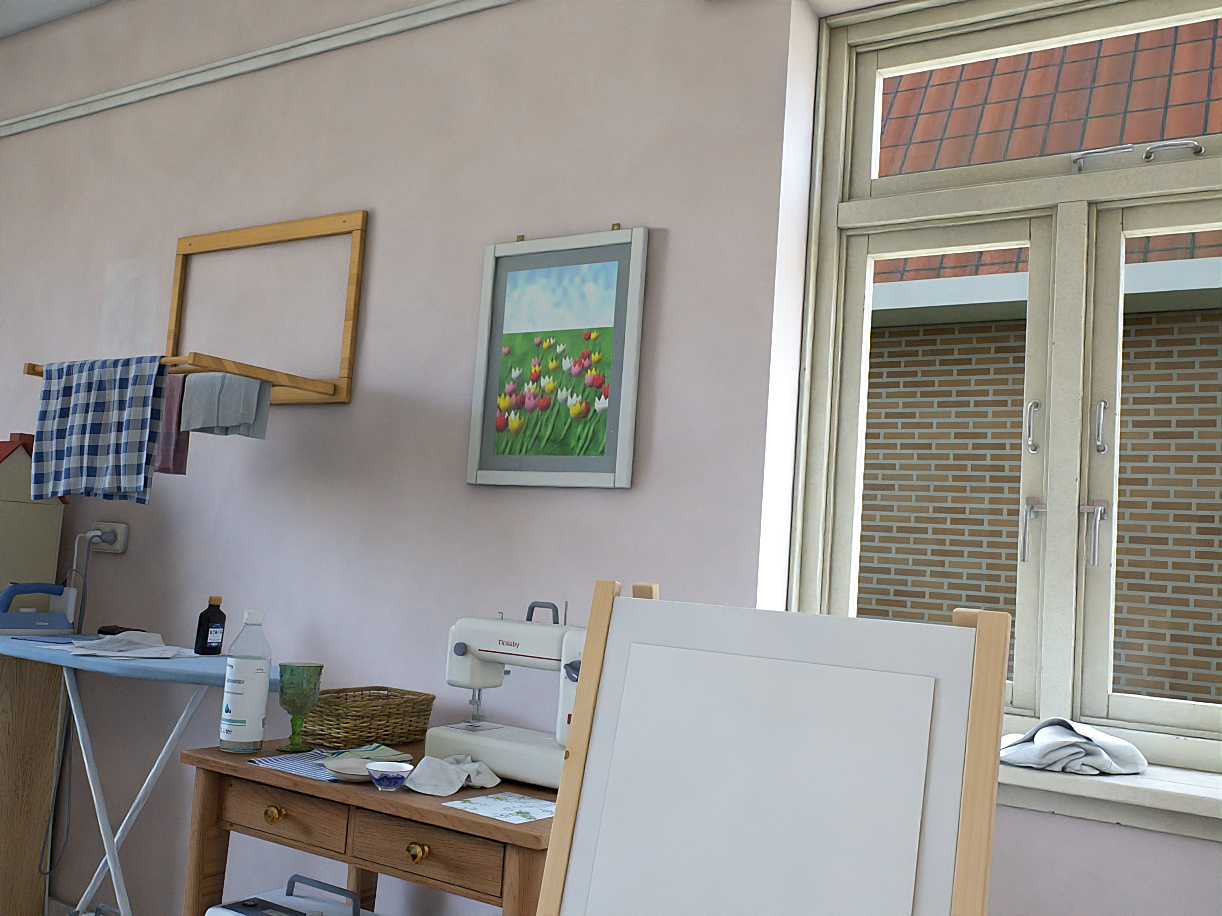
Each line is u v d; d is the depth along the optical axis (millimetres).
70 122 3554
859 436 2256
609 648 1572
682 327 2259
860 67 2339
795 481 2239
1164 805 1618
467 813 1769
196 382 2712
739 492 2149
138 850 2974
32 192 3627
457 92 2667
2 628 2878
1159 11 2035
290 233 2903
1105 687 1955
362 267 2772
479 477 2468
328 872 2604
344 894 2077
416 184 2705
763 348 2157
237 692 2124
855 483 2242
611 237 2352
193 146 3196
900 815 1300
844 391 2276
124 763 3047
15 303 3606
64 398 2653
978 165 2182
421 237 2676
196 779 2114
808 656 1418
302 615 2746
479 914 2362
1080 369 2005
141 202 3300
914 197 2207
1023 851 1806
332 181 2866
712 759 1441
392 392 2669
